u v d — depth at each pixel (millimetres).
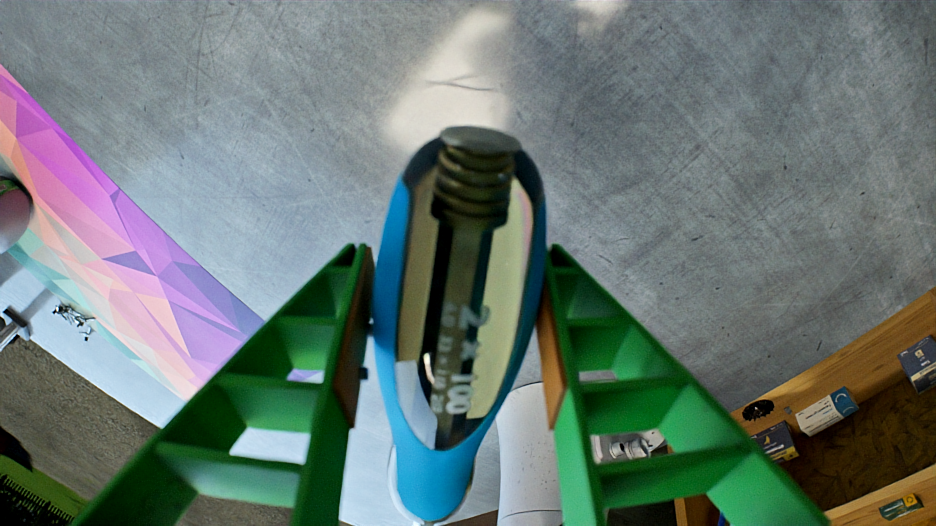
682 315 386
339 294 89
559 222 343
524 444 427
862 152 265
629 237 343
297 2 259
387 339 79
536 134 302
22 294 554
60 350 651
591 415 70
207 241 404
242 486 58
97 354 618
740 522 59
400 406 86
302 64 287
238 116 316
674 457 55
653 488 60
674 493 63
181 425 57
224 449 67
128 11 264
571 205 333
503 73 278
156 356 569
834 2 209
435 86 289
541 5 248
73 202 398
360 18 264
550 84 279
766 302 365
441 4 254
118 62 291
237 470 53
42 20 267
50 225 429
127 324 531
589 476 53
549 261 90
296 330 75
